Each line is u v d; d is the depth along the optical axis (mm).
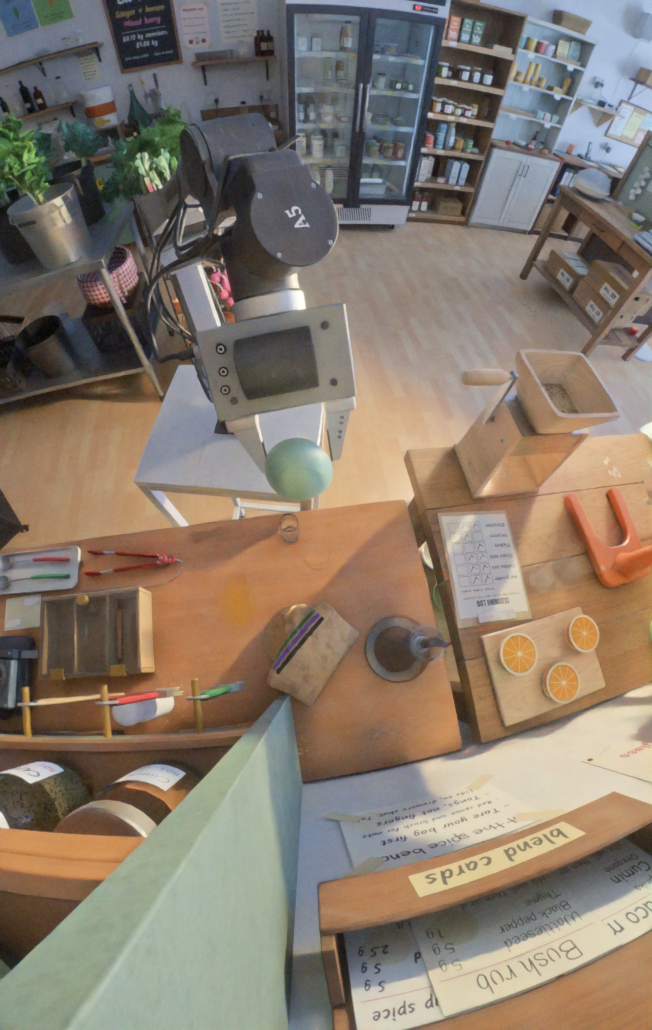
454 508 703
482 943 129
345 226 2909
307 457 293
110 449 1809
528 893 154
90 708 534
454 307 2389
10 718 513
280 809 237
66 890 61
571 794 288
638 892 126
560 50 1579
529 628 593
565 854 150
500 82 1834
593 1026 68
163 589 625
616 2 1193
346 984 124
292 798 328
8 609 593
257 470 692
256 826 151
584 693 543
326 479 313
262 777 195
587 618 567
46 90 1596
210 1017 51
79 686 547
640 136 2165
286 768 327
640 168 1611
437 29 1343
